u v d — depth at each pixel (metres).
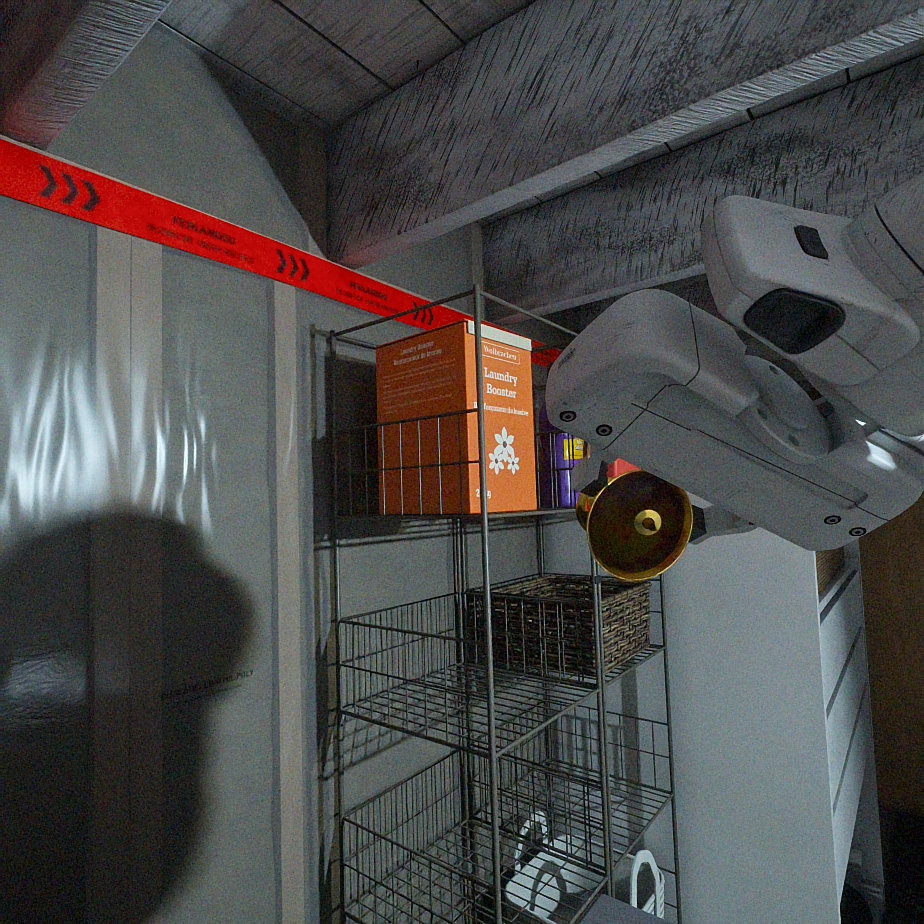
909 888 1.849
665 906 1.224
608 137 0.670
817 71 0.565
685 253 1.059
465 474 0.779
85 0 0.462
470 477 0.776
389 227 0.891
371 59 0.837
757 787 1.122
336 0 0.738
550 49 0.721
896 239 0.210
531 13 0.740
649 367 0.249
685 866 1.201
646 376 0.258
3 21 0.590
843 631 1.404
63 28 0.490
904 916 1.730
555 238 1.229
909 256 0.204
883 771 2.360
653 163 1.101
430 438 0.825
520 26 0.749
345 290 0.975
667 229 1.081
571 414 0.285
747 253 0.211
